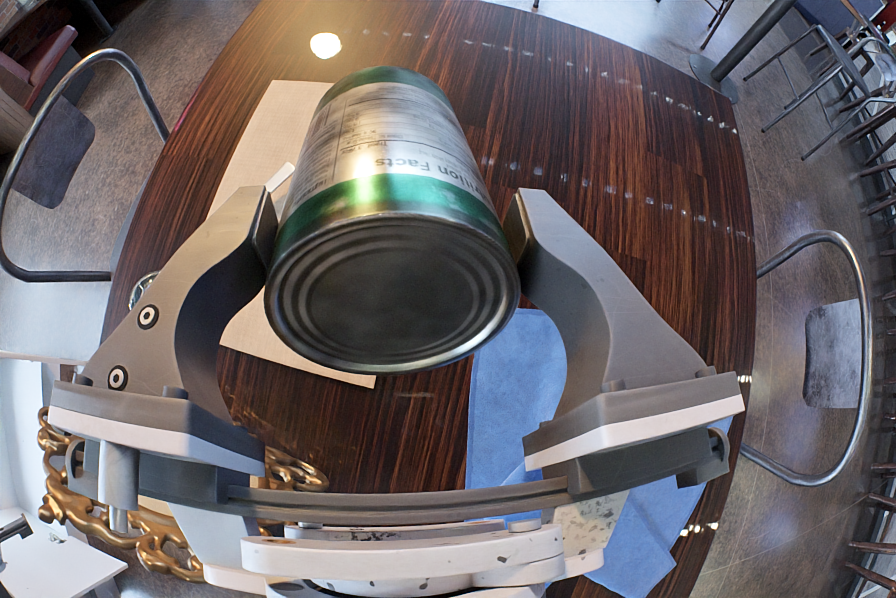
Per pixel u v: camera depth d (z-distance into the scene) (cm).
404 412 31.2
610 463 7.0
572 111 37.8
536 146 36.5
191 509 5.8
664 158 37.9
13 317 93.2
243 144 34.1
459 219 8.2
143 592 80.5
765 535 101.9
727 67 126.9
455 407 31.6
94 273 56.4
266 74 36.3
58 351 95.1
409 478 30.2
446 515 6.6
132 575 81.5
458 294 10.5
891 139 114.6
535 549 5.1
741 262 36.5
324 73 36.7
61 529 69.4
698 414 6.4
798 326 120.0
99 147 111.5
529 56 39.0
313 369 30.9
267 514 6.1
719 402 6.5
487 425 31.3
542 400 31.6
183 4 130.2
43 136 32.7
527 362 32.4
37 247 100.8
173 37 124.6
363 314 10.6
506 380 32.1
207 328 8.5
